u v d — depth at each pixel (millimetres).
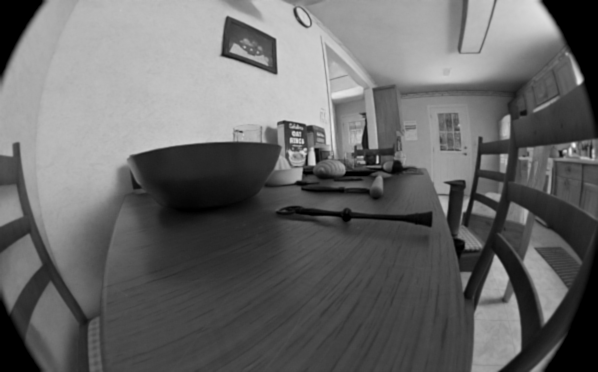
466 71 1801
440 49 1526
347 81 3161
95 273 367
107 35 297
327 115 1554
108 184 438
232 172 181
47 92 170
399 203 189
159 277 69
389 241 102
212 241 118
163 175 152
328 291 65
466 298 276
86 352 105
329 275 76
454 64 1752
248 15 809
